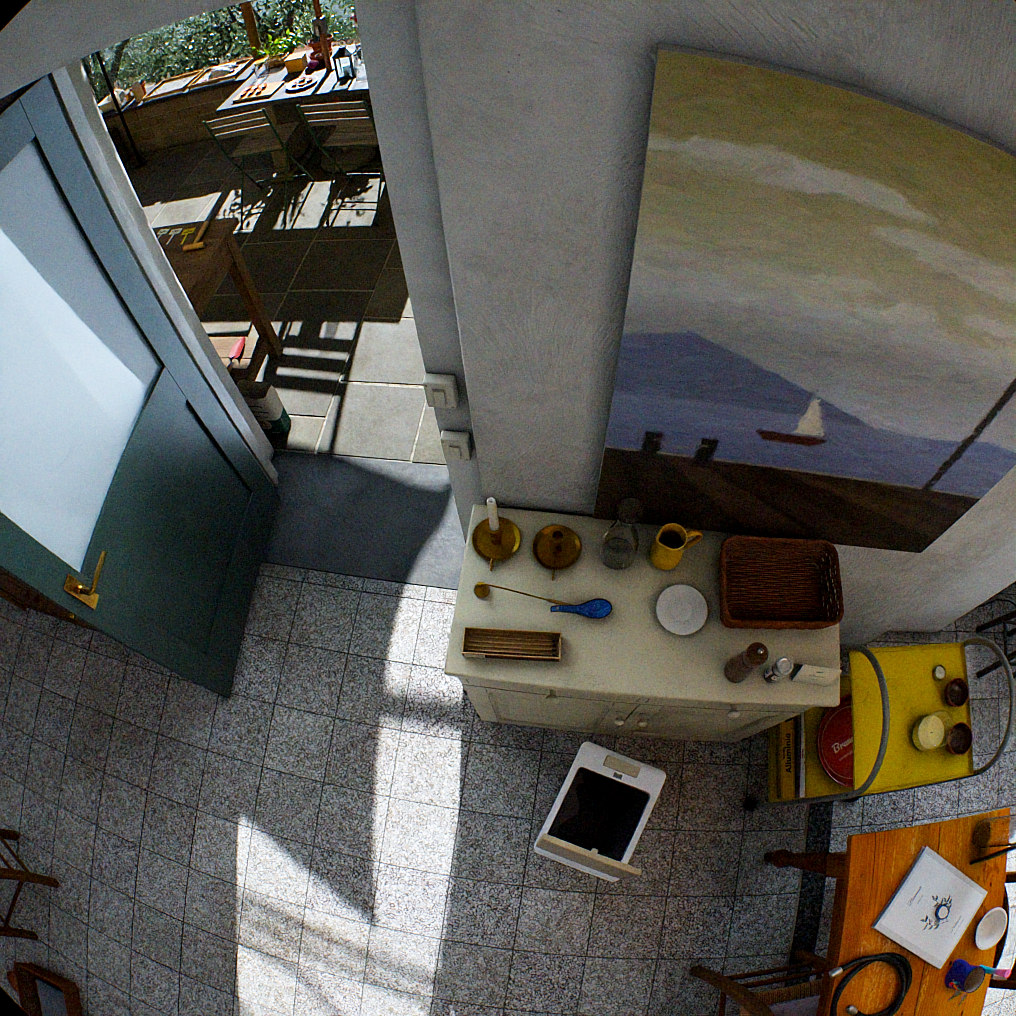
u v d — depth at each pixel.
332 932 1.794
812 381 0.949
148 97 3.746
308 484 2.618
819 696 1.300
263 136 3.248
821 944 1.701
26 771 1.981
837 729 1.655
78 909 1.713
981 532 1.332
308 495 2.593
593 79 0.590
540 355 1.052
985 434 0.959
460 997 1.686
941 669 1.398
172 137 4.159
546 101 0.626
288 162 3.627
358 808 2.019
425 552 2.467
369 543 2.489
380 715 2.179
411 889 1.884
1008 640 2.191
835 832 1.909
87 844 1.865
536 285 0.910
